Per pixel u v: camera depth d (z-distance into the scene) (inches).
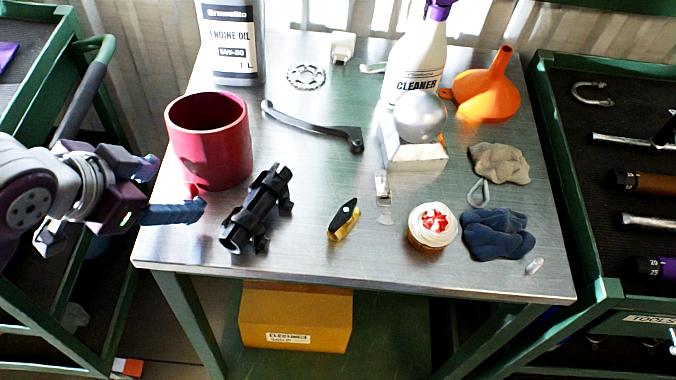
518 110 32.66
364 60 34.41
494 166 28.71
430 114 26.23
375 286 25.21
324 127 29.65
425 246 24.92
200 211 23.88
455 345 51.09
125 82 44.67
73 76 37.93
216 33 28.23
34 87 31.00
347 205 24.97
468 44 37.84
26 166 14.19
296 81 32.67
